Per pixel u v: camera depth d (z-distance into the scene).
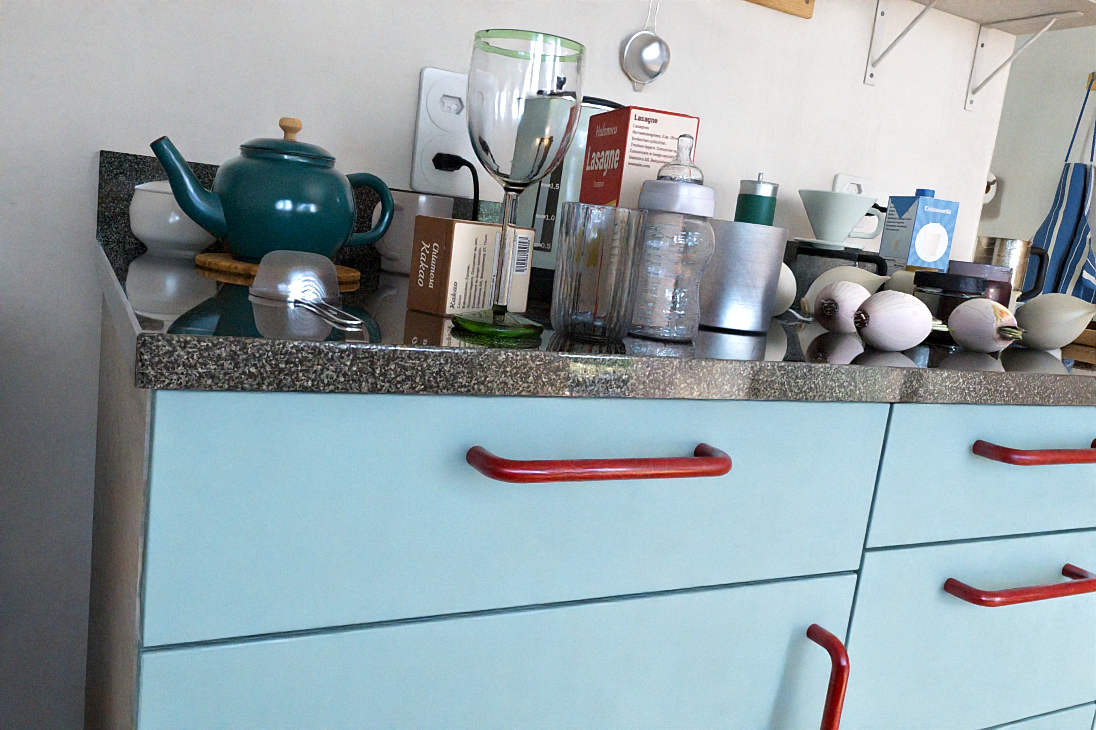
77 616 1.099
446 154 1.162
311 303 0.660
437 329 0.631
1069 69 2.809
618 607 0.690
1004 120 2.997
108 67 0.998
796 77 1.446
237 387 0.503
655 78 1.315
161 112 1.031
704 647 0.742
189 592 0.534
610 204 0.792
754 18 1.386
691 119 0.778
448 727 0.640
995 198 3.017
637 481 0.674
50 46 0.969
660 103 1.338
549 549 0.649
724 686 0.762
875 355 0.824
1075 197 2.707
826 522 0.780
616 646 0.697
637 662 0.711
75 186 1.006
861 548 0.808
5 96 0.959
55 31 0.968
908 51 1.548
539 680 0.669
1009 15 1.540
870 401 0.746
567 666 0.679
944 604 0.883
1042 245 2.782
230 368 0.500
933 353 0.913
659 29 1.312
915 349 0.932
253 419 0.531
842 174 1.522
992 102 1.671
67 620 1.095
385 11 1.125
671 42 1.326
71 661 1.107
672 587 0.712
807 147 1.486
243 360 0.502
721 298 0.870
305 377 0.520
